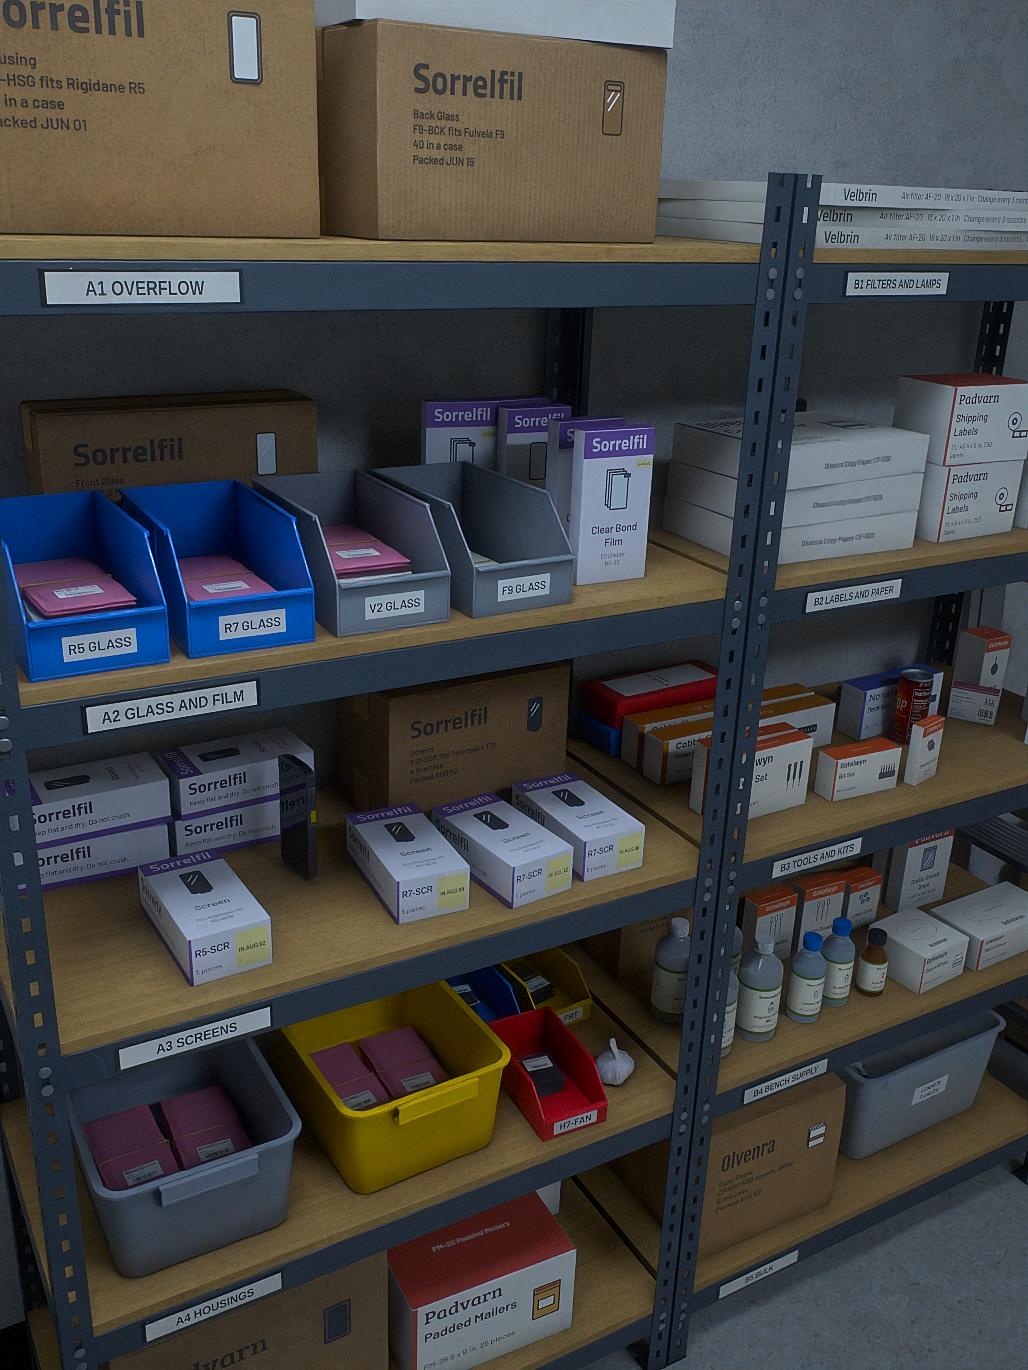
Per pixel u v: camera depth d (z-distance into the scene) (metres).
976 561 1.800
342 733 1.851
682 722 2.025
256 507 1.438
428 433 1.663
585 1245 2.130
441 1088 1.660
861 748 1.944
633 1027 2.039
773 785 1.865
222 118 1.170
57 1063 1.331
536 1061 1.897
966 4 2.065
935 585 1.774
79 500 1.421
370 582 1.340
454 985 2.123
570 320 1.851
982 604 2.445
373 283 1.220
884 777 1.960
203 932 1.423
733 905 1.785
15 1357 2.022
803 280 1.475
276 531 1.388
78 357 1.567
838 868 2.527
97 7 1.092
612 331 1.938
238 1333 1.640
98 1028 1.355
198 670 1.265
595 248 1.328
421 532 1.435
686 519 1.781
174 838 1.686
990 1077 2.576
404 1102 1.632
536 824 1.692
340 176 1.305
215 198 1.191
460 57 1.250
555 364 1.908
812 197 1.441
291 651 1.309
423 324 1.780
